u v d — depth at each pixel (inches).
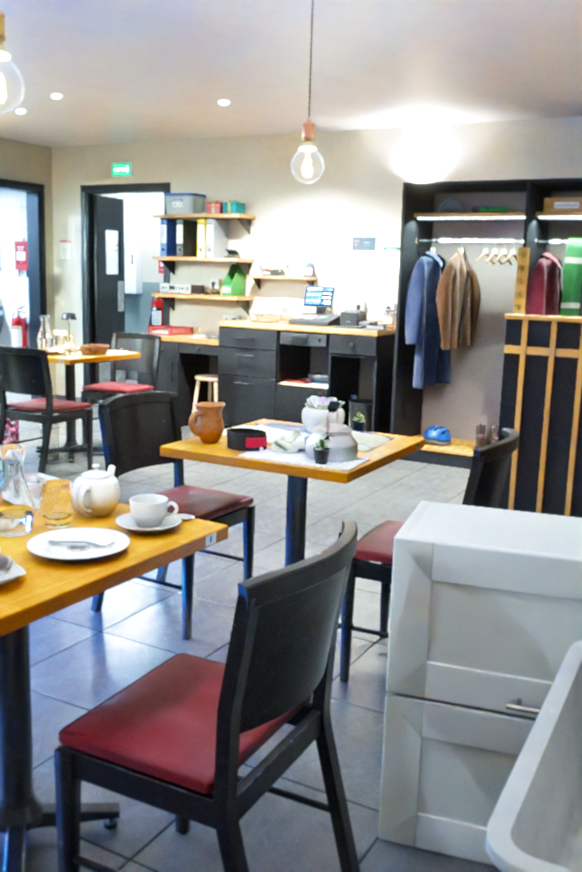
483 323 257.17
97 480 81.05
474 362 260.20
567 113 233.02
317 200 278.20
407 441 124.35
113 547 70.69
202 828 83.10
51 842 80.41
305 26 158.77
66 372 240.27
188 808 60.94
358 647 124.67
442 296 237.16
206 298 291.63
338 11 149.17
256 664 58.05
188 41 171.56
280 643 59.04
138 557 70.72
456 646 76.84
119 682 111.94
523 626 74.63
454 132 253.73
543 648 74.39
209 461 112.46
